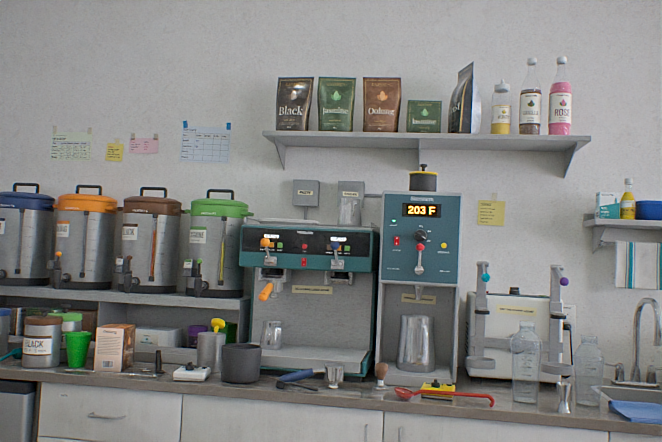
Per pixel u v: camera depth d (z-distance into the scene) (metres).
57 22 2.691
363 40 2.476
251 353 1.853
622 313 2.268
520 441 1.686
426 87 2.426
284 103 2.365
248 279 2.494
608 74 2.323
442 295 2.164
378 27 2.469
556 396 1.896
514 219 2.346
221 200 2.294
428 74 2.428
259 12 2.550
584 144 2.170
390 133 2.216
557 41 2.359
